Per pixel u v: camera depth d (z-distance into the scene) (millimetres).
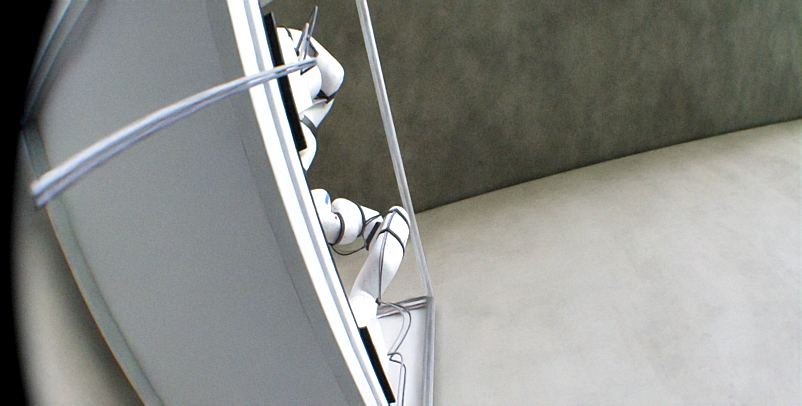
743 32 1655
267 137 375
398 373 1173
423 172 2143
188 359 578
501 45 1828
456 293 1487
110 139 107
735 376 748
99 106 345
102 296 513
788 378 638
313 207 466
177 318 531
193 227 451
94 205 419
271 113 389
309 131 817
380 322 1426
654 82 1881
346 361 514
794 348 687
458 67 1881
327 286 494
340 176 2136
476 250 1707
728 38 1693
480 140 2064
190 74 354
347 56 1829
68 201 408
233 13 305
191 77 356
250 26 340
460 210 2102
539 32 1792
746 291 946
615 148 2079
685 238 1293
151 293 506
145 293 507
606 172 1981
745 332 832
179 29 325
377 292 827
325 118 1976
